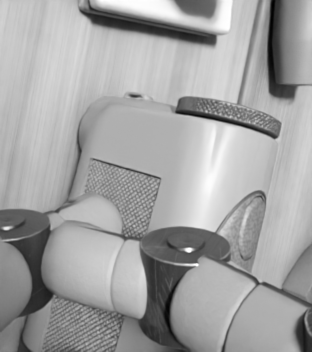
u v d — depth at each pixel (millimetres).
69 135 158
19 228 83
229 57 204
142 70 173
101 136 135
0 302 71
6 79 140
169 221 116
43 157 153
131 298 77
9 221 86
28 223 86
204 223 115
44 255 84
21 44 141
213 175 115
